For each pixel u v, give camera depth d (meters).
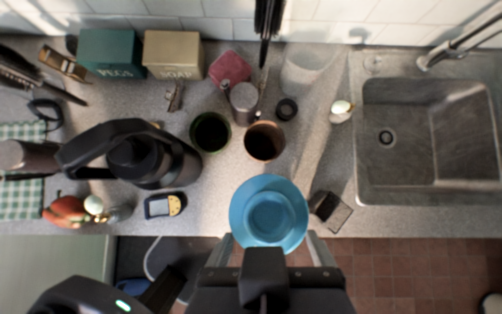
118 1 0.446
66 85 0.542
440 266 1.382
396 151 0.716
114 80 0.547
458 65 0.576
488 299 1.324
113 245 1.314
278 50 0.570
